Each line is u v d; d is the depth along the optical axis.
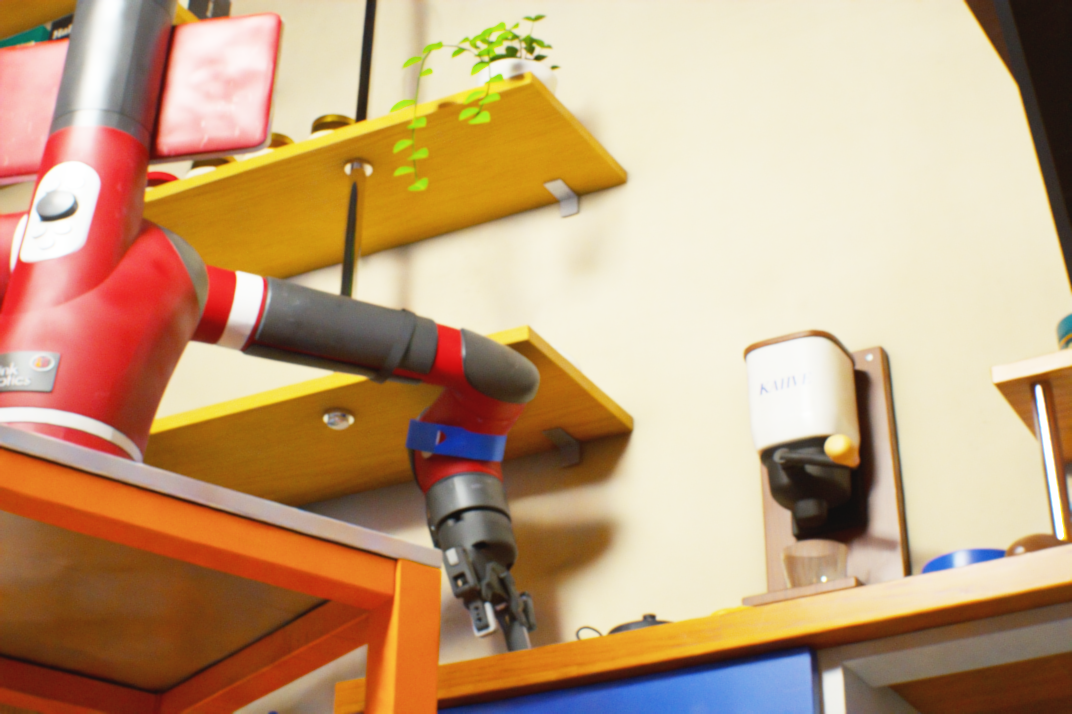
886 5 2.586
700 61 2.689
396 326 2.118
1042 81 0.247
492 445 2.208
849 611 1.723
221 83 1.630
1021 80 0.250
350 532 1.310
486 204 2.672
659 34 2.755
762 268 2.443
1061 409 1.994
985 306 2.259
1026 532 2.077
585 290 2.558
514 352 2.189
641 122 2.677
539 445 2.430
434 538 2.193
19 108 1.663
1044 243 2.267
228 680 1.460
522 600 2.157
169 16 1.672
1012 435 2.150
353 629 1.353
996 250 2.293
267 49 1.647
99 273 1.466
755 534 2.237
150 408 1.439
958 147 2.402
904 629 1.720
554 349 2.270
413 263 2.732
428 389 2.317
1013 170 2.344
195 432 2.416
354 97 2.987
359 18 3.089
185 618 1.419
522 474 2.441
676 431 2.368
